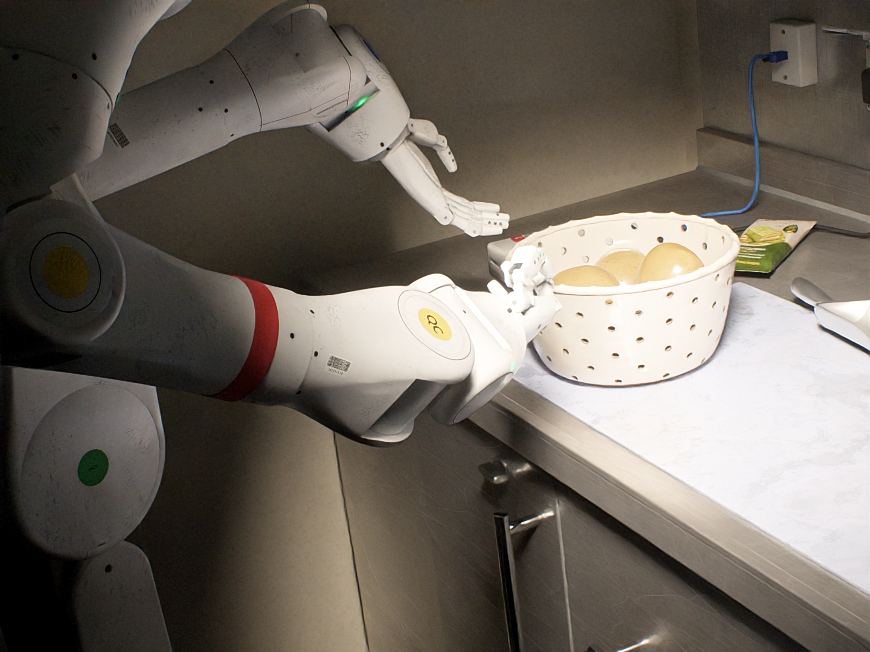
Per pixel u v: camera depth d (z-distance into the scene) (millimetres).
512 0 2115
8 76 887
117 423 1231
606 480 1389
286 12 1457
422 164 1595
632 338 1508
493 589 1743
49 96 890
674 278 1485
